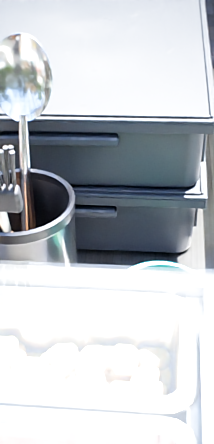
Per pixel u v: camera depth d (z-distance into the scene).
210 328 0.448
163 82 0.697
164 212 0.712
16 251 0.573
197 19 0.835
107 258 0.748
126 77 0.709
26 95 0.615
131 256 0.750
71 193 0.605
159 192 0.689
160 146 0.662
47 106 0.663
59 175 0.696
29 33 0.816
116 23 0.833
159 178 0.687
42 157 0.684
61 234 0.586
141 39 0.790
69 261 0.615
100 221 0.729
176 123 0.634
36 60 0.600
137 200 0.693
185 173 0.680
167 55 0.751
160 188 0.699
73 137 0.653
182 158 0.669
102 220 0.728
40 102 0.611
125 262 0.742
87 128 0.646
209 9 3.891
